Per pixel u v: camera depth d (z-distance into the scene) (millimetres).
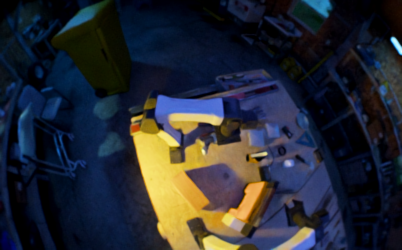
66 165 1319
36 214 543
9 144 698
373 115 1163
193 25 3092
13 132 816
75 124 1609
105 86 1721
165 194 637
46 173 1150
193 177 696
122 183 1412
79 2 3139
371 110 1195
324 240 470
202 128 824
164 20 3122
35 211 552
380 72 795
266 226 588
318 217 281
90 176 1354
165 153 732
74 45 931
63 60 2189
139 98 1947
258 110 936
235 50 2764
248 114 418
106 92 1861
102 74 1506
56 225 839
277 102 999
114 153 1553
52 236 697
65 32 730
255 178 726
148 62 2295
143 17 3181
